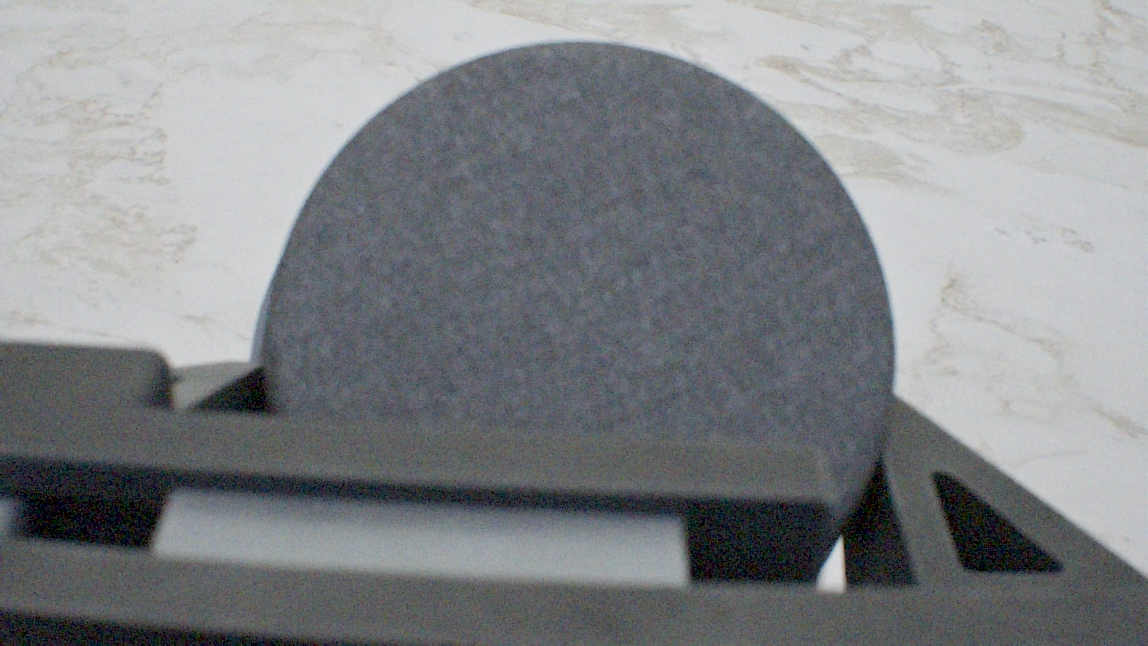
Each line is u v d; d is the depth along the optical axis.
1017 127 0.497
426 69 0.498
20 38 0.502
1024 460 0.421
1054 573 0.142
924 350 0.442
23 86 0.488
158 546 0.102
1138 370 0.441
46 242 0.450
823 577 0.398
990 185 0.481
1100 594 0.100
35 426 0.109
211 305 0.439
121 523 0.114
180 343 0.431
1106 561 0.140
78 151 0.472
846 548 0.170
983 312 0.451
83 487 0.108
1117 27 0.532
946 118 0.497
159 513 0.109
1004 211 0.475
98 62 0.495
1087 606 0.098
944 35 0.521
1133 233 0.473
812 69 0.507
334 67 0.497
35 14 0.509
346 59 0.499
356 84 0.492
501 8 0.516
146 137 0.476
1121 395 0.436
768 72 0.504
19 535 0.107
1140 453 0.424
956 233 0.468
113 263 0.446
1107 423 0.430
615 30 0.512
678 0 0.523
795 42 0.514
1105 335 0.448
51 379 0.115
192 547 0.103
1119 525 0.410
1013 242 0.468
